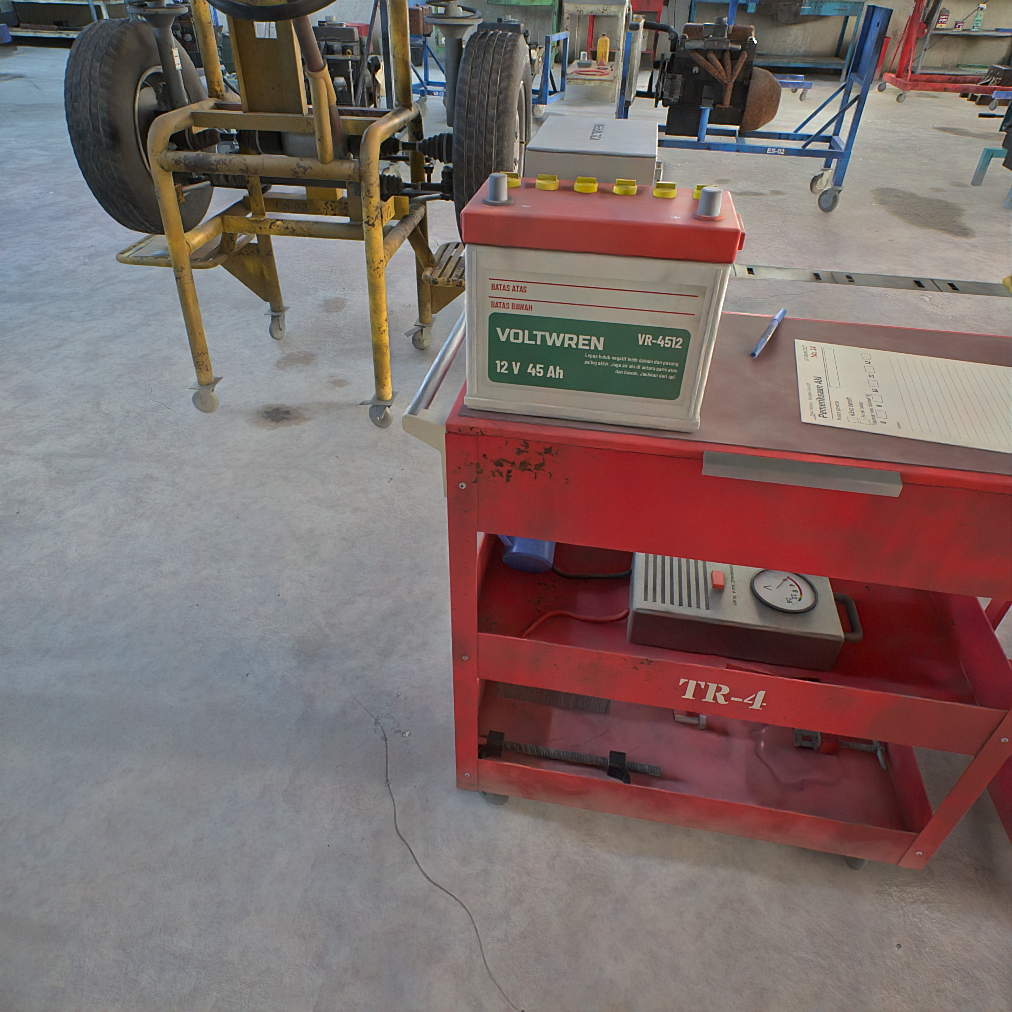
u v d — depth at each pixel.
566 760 1.172
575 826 1.202
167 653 1.480
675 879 1.136
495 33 1.909
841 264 3.478
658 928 1.079
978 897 1.124
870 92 8.176
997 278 3.365
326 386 2.400
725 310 2.991
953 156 5.508
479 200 0.646
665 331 0.657
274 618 1.563
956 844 1.191
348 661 1.472
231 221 2.146
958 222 4.089
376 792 1.244
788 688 0.878
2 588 1.619
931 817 0.977
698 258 0.612
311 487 1.947
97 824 1.189
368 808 1.220
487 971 1.028
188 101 2.238
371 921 1.078
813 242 3.743
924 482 0.675
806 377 0.817
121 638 1.509
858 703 0.873
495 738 1.181
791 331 0.920
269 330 2.632
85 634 1.516
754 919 1.091
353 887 1.117
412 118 2.075
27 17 10.613
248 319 2.822
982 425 0.740
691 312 0.642
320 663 1.467
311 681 1.430
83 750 1.297
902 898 1.120
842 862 1.163
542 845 1.176
